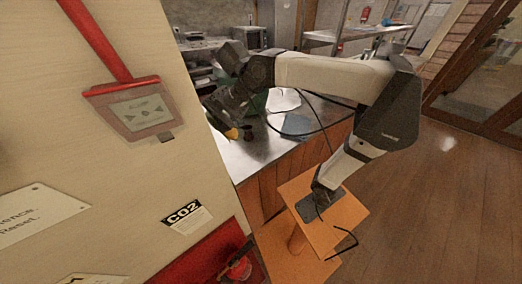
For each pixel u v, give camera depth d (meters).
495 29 1.668
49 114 0.194
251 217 0.908
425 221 1.240
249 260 0.948
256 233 1.155
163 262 0.553
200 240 0.639
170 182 0.377
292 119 0.856
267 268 0.999
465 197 1.402
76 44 0.179
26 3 0.148
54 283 0.323
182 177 0.394
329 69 0.217
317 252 0.391
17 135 0.187
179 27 2.629
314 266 1.008
